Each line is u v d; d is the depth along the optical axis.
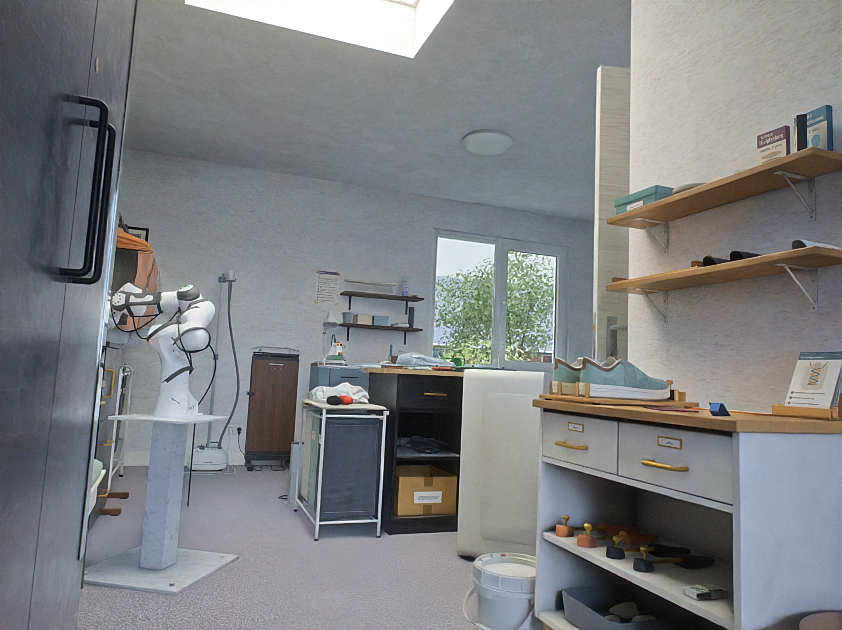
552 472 1.800
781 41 1.567
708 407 1.691
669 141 1.922
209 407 5.111
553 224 6.469
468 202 6.134
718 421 1.180
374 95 3.873
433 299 5.959
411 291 5.837
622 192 2.370
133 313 2.984
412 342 5.796
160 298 2.903
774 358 1.511
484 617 1.860
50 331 0.844
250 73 3.661
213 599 2.163
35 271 0.741
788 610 1.161
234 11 3.064
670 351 1.844
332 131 4.486
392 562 2.686
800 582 1.177
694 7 1.867
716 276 1.593
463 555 2.777
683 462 1.282
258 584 2.334
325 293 5.539
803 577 1.181
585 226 6.611
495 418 2.781
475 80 3.615
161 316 5.041
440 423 3.716
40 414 0.828
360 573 2.518
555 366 1.768
